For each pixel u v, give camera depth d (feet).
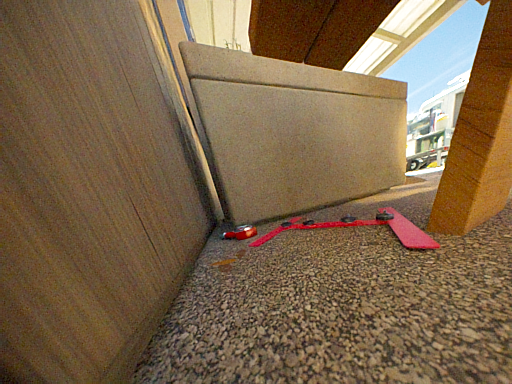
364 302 0.349
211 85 1.162
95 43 0.425
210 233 1.714
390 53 9.537
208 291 0.532
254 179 1.424
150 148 0.589
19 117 0.187
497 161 0.569
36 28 0.249
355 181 1.992
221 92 1.197
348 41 0.963
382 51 9.723
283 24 0.793
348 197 1.999
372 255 0.551
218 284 0.567
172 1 2.052
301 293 0.424
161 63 1.585
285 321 0.341
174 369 0.284
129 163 0.401
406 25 8.302
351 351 0.254
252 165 1.394
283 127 1.457
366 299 0.357
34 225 0.170
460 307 0.292
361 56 9.783
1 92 0.177
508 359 0.206
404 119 2.200
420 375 0.208
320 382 0.222
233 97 1.237
